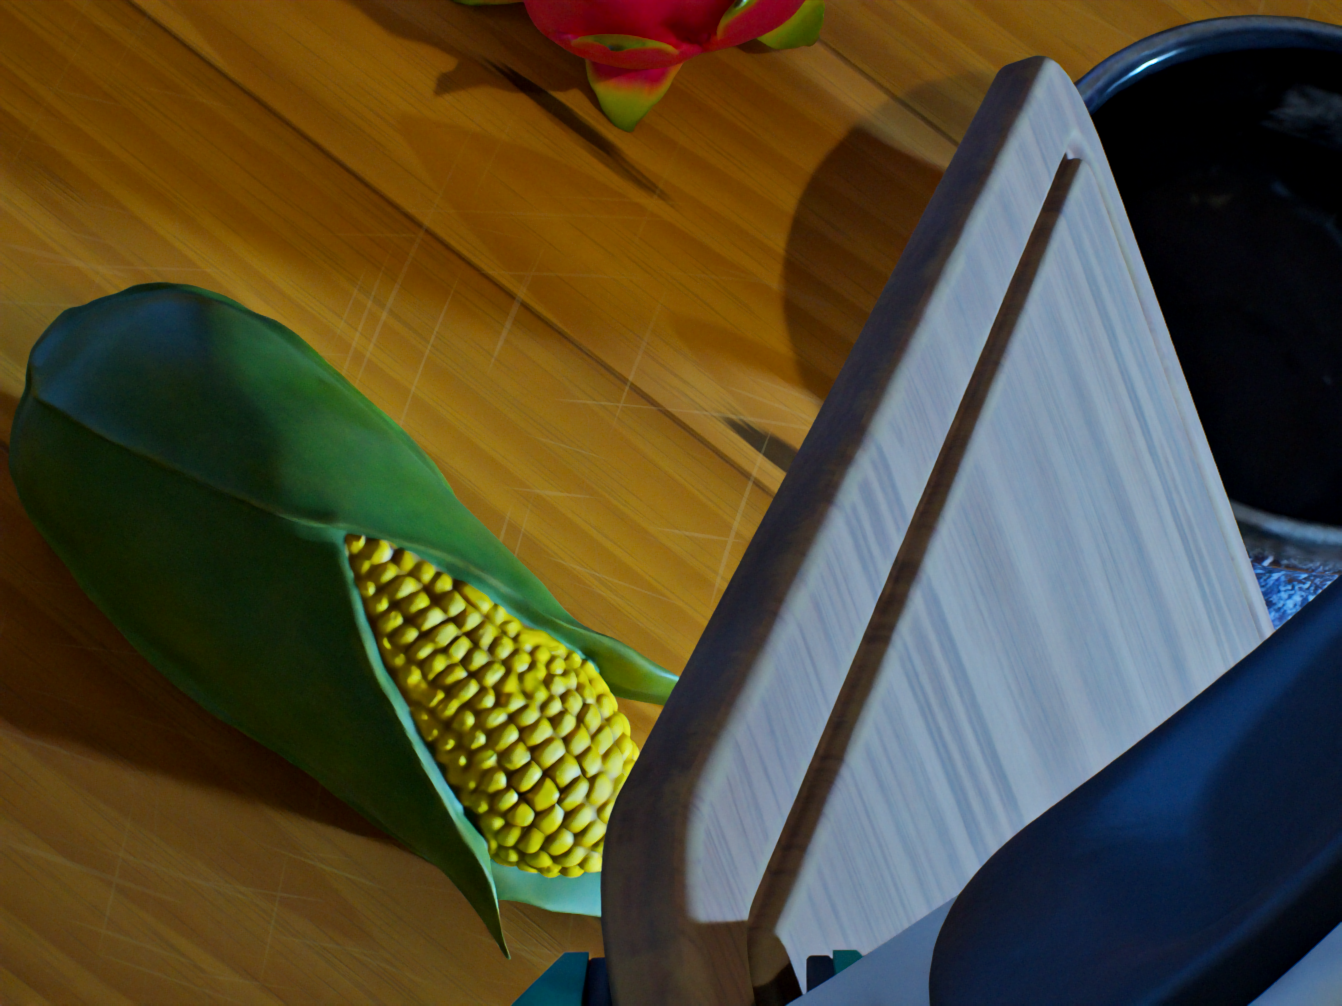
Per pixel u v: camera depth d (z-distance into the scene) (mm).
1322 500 762
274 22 780
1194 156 779
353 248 762
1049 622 405
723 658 304
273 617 669
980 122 474
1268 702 115
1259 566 706
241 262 755
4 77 762
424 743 668
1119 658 434
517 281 766
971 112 807
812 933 294
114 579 684
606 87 784
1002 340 428
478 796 670
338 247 761
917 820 332
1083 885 111
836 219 788
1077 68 817
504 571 679
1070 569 423
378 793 677
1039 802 377
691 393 764
